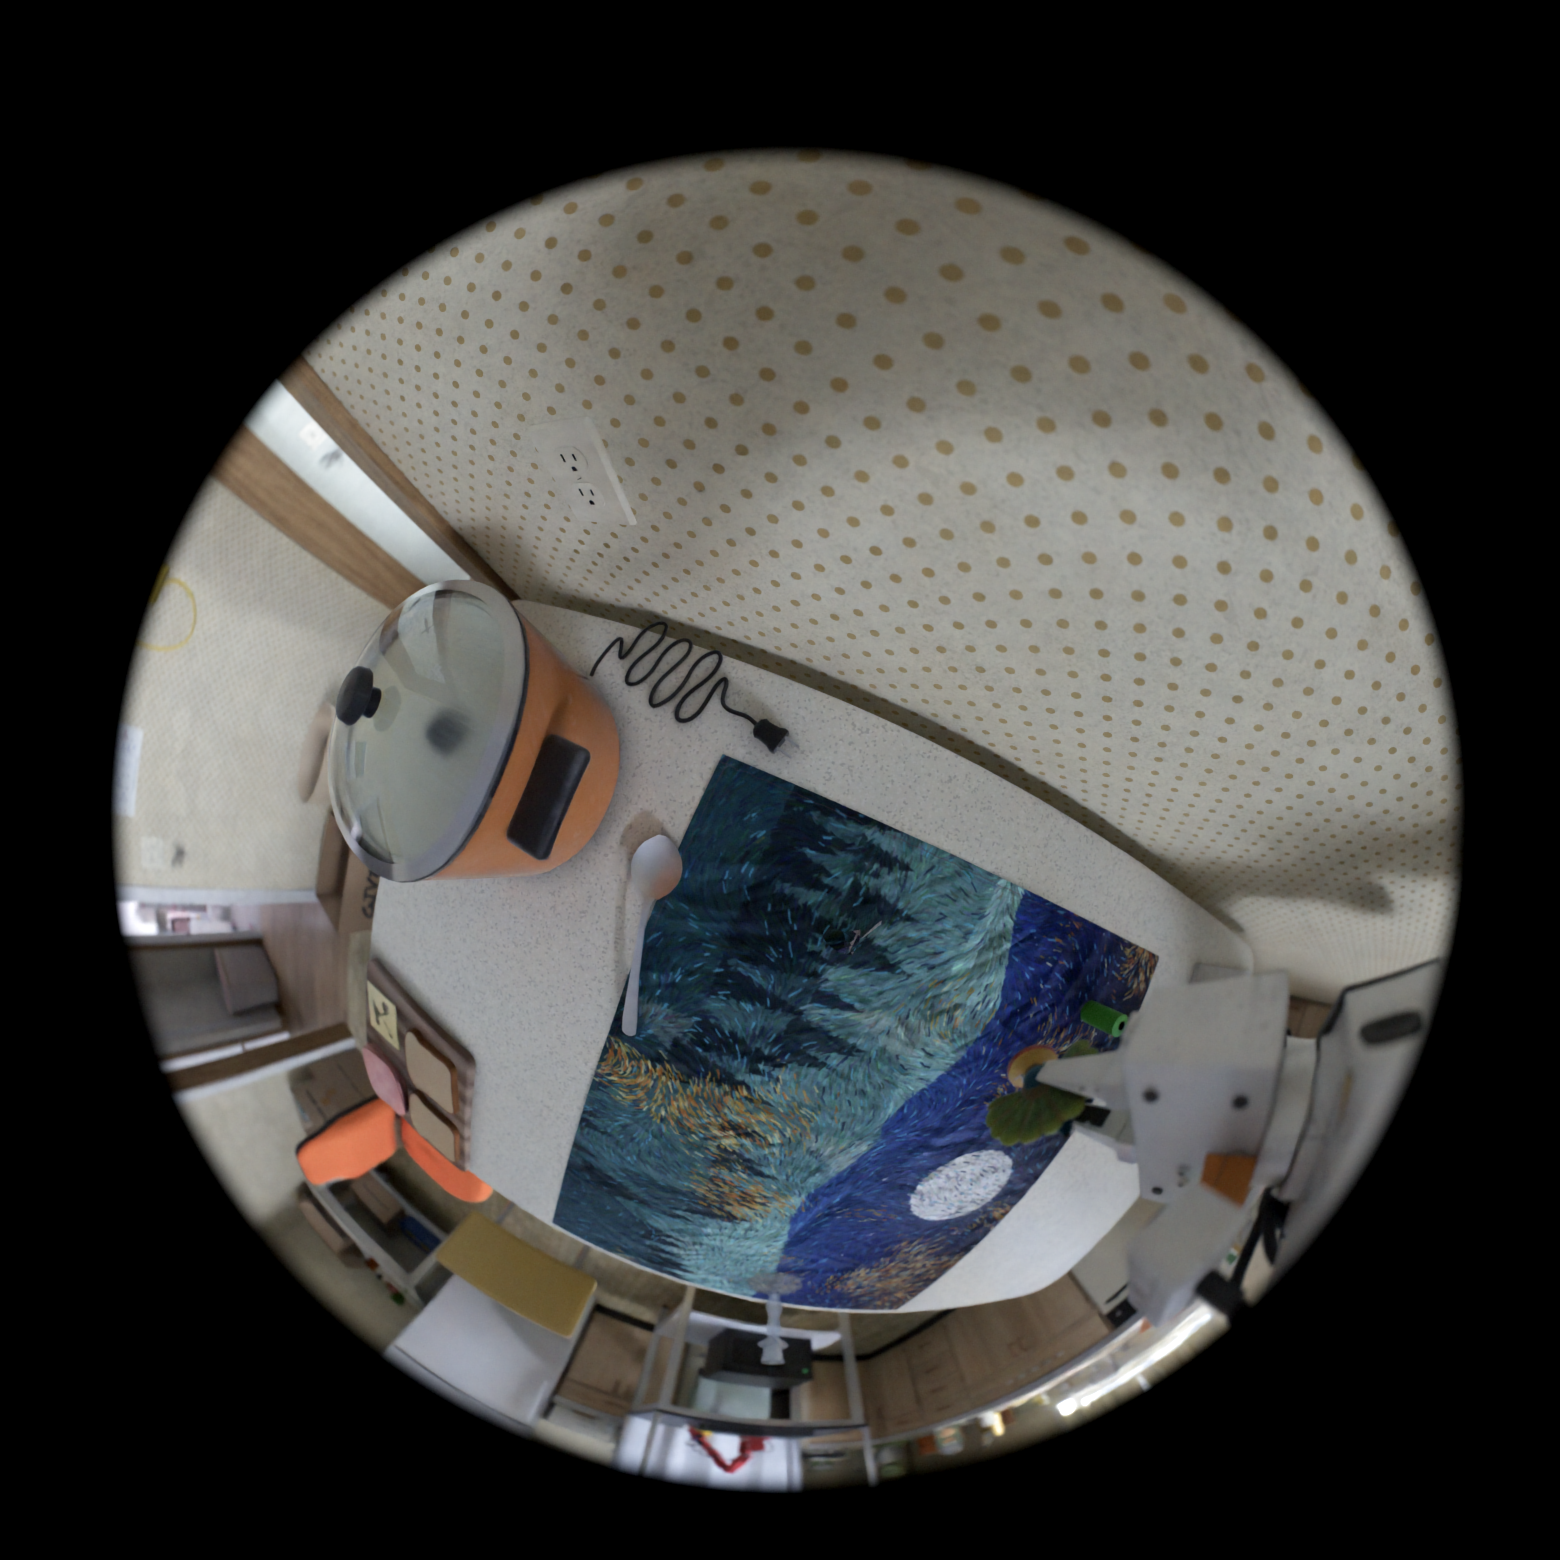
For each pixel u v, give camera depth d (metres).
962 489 0.131
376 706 0.159
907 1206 0.312
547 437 0.142
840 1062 0.337
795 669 0.416
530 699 0.199
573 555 0.311
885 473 0.141
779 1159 0.323
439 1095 0.291
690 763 0.368
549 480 0.195
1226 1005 0.056
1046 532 0.129
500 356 0.062
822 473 0.155
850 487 0.159
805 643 0.352
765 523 0.211
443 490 0.196
